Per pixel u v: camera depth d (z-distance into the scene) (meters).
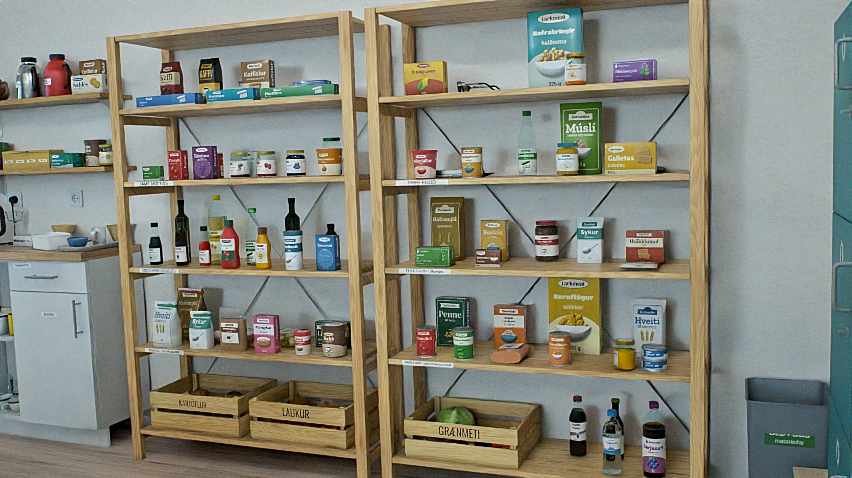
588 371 2.735
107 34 3.797
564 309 2.985
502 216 3.195
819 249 2.799
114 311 3.663
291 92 3.069
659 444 2.722
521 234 3.175
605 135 3.024
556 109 3.080
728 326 2.932
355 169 2.975
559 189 3.105
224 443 3.654
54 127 3.965
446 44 3.210
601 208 3.055
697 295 2.582
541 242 2.975
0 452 3.605
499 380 3.265
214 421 3.336
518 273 2.790
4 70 4.048
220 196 3.656
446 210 3.097
